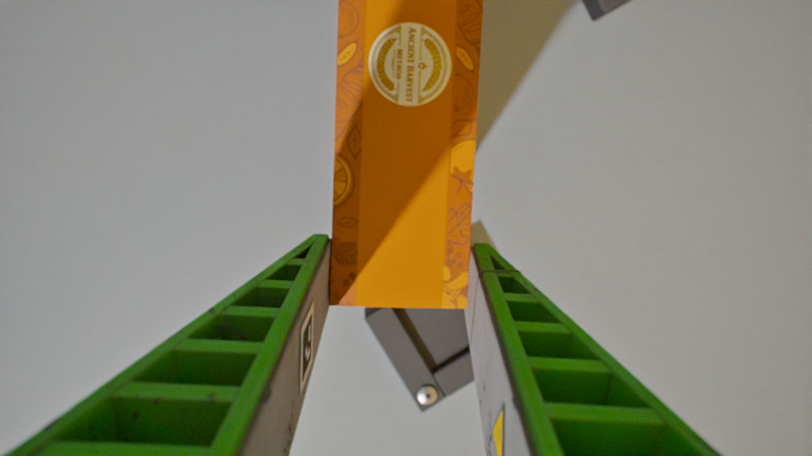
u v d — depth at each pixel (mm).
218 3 258
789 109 294
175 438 83
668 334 299
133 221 263
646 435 83
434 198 148
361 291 148
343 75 143
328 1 263
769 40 289
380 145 145
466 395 289
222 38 260
